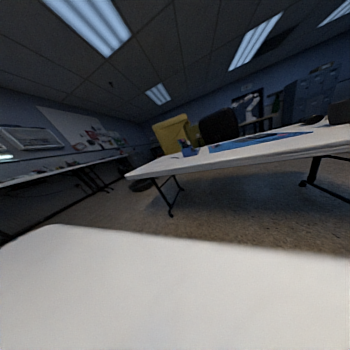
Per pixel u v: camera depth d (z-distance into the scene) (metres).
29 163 1.482
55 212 1.570
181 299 0.060
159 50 1.610
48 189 1.579
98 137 2.669
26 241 0.175
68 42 1.190
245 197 0.774
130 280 0.076
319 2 1.587
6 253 0.157
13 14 0.893
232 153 0.359
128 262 0.090
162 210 0.913
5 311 0.080
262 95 3.473
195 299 0.058
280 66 3.055
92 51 1.353
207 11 1.284
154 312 0.058
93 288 0.078
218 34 1.631
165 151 1.969
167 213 0.853
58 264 0.109
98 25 1.119
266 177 0.952
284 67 3.048
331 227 0.444
